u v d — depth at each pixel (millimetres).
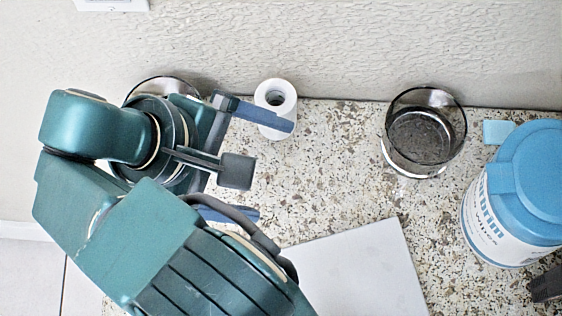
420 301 750
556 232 620
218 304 307
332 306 752
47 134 465
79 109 460
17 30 724
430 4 636
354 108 834
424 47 715
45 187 456
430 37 694
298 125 830
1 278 1701
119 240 352
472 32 677
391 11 653
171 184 547
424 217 790
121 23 704
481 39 689
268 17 679
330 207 797
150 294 317
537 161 634
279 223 793
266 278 314
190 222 342
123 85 848
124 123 493
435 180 804
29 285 1694
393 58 743
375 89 819
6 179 1270
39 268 1707
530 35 672
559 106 825
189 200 373
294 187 806
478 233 727
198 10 673
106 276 342
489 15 644
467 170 806
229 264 312
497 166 634
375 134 823
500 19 649
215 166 489
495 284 763
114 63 792
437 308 757
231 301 308
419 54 730
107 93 873
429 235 784
